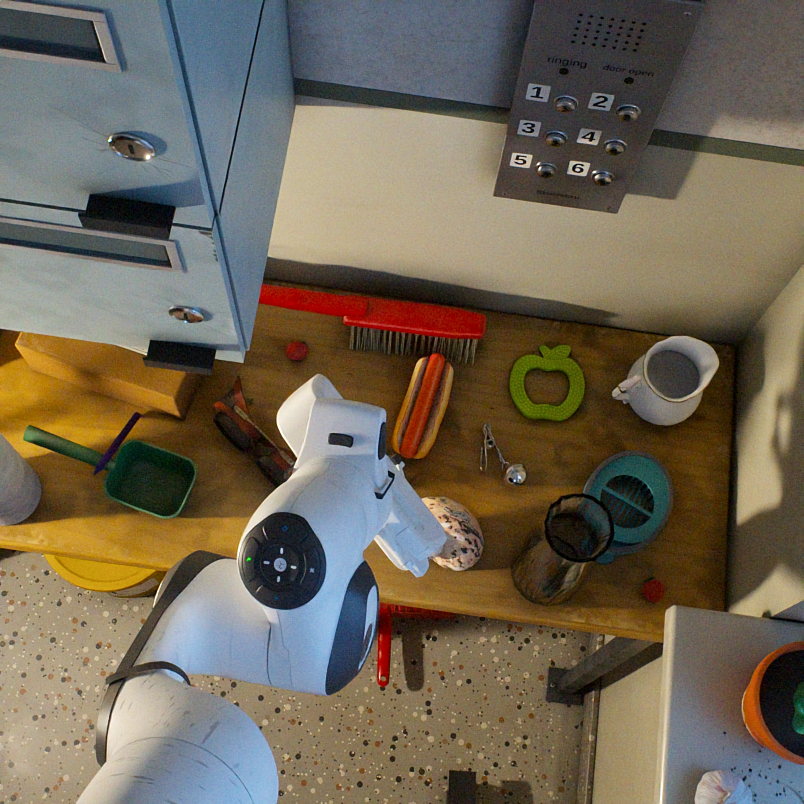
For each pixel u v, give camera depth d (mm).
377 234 1284
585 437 1373
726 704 1132
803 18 878
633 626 1303
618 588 1316
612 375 1400
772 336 1293
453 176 1152
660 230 1195
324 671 936
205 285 851
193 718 748
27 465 1278
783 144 1029
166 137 669
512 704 2053
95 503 1322
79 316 939
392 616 2084
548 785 2012
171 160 692
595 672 1778
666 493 1330
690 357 1327
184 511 1323
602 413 1384
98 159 702
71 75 624
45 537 1307
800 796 1106
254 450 1350
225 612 947
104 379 1305
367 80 1024
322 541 884
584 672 1814
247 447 1311
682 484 1360
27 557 2100
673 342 1313
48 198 758
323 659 932
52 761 1989
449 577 1312
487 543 1327
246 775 727
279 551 886
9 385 1363
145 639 886
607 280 1313
